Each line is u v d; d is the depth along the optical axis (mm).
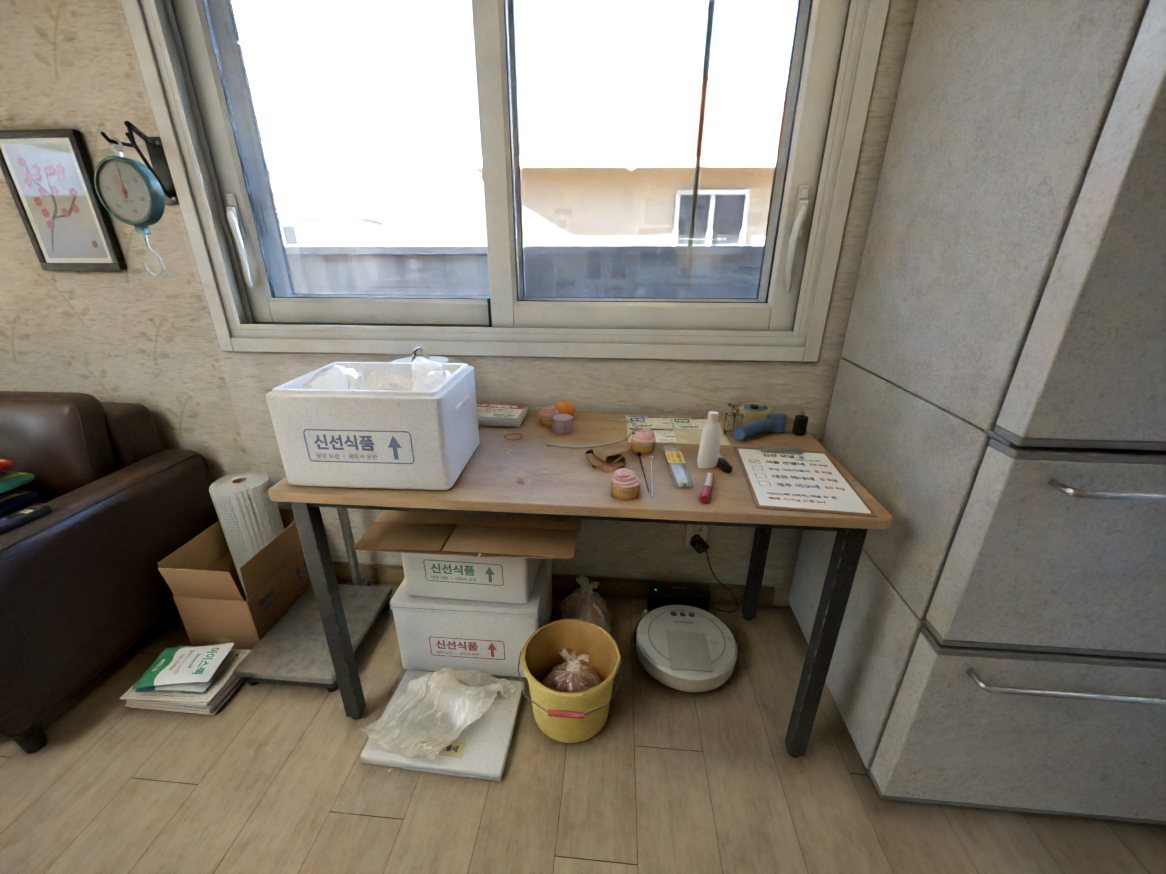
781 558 1704
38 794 1178
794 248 1294
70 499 1345
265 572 1572
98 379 1678
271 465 1750
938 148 988
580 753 1270
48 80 1329
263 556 1553
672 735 1316
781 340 1417
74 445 1471
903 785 1087
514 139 1316
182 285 1520
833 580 1038
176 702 1367
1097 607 866
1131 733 969
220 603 1512
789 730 1254
